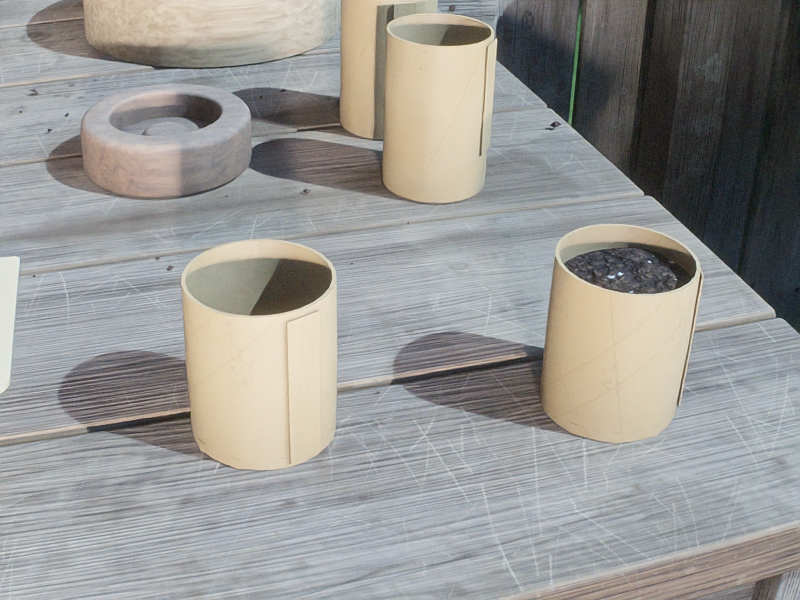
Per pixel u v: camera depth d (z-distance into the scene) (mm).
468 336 454
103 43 709
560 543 356
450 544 354
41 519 354
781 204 1364
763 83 1266
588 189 571
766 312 478
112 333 446
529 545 355
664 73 1122
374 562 346
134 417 402
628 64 1198
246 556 346
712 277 500
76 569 336
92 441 389
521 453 393
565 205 555
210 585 335
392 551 351
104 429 399
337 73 694
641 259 405
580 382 392
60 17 778
